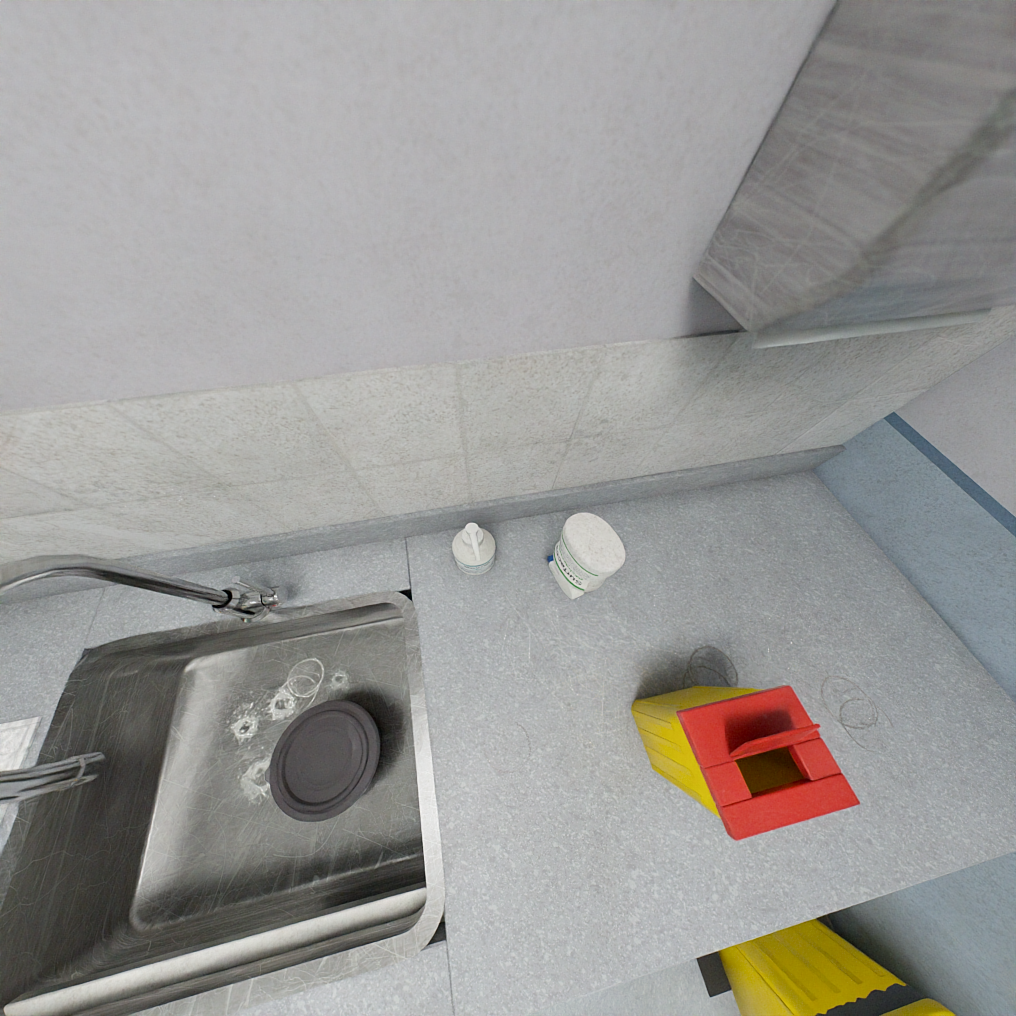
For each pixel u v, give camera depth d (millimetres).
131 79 150
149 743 585
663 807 439
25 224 184
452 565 604
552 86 175
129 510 414
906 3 142
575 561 419
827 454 663
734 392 435
